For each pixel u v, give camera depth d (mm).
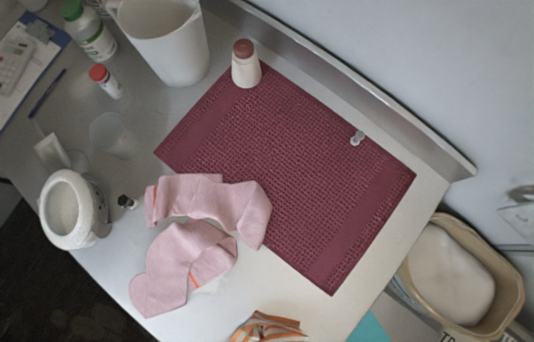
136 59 655
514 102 351
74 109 631
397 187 591
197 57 558
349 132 615
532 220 414
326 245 568
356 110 628
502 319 658
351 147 608
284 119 620
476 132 456
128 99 634
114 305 1340
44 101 636
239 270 561
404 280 688
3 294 1335
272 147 608
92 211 484
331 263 561
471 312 737
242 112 623
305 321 541
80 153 609
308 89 637
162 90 638
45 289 1347
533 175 422
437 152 540
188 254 562
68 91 641
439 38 365
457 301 746
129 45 664
